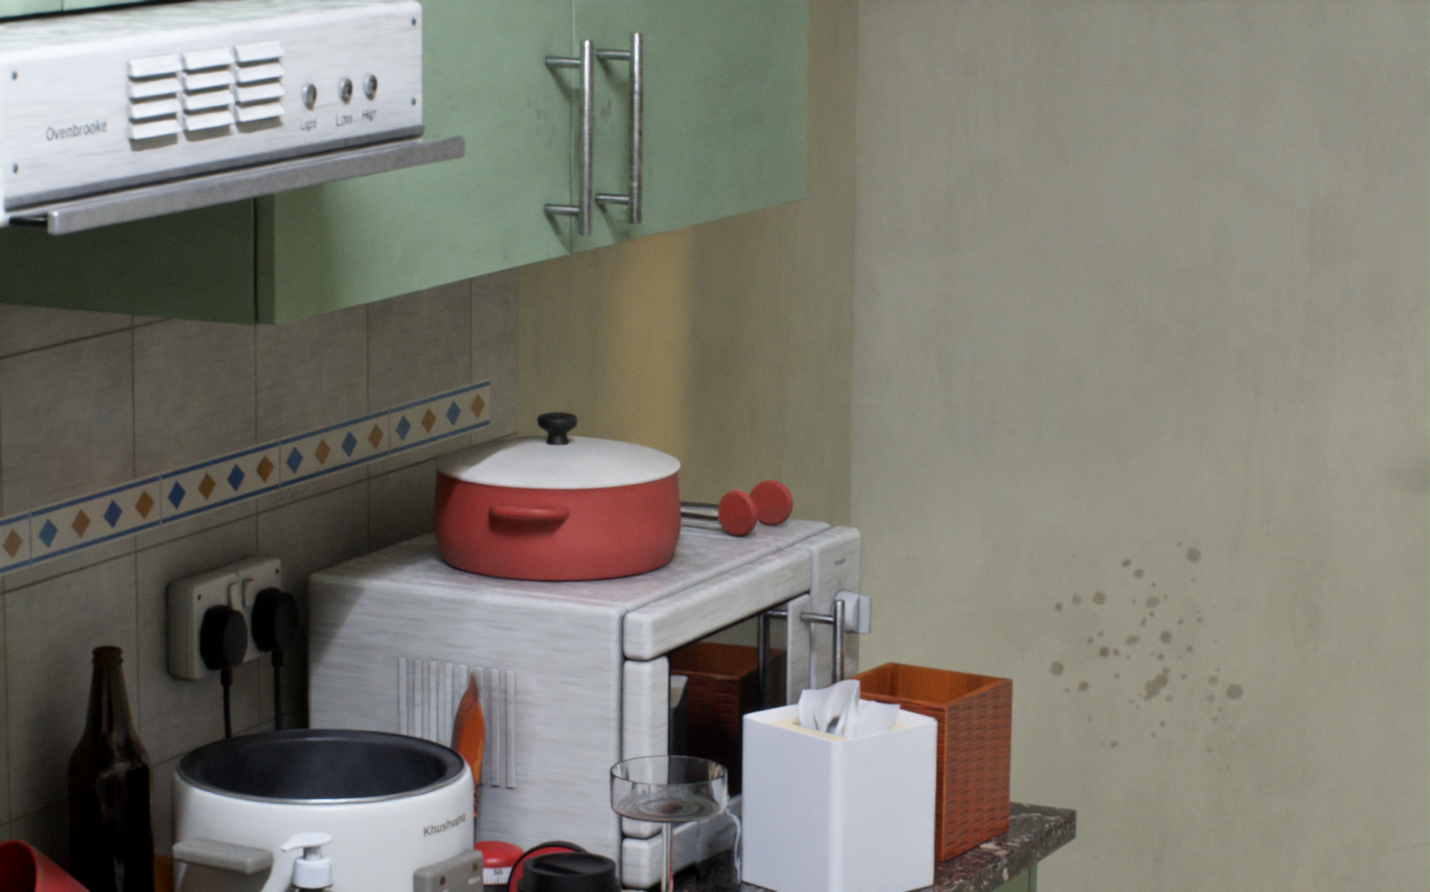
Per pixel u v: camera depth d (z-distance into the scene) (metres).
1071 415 4.945
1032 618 5.007
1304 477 4.826
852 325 5.052
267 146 2.957
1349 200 4.751
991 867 3.891
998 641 5.032
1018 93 4.913
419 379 4.108
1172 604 4.924
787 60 4.045
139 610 3.696
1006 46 4.911
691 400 4.676
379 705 3.831
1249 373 4.837
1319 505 4.823
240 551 3.839
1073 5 4.865
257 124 2.943
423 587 3.795
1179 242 4.852
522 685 3.760
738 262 4.754
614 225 3.750
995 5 4.909
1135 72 4.844
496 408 4.254
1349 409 4.789
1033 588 5.001
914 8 4.956
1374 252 4.747
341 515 3.997
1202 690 4.923
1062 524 4.972
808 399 4.957
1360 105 4.727
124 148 2.796
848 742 3.717
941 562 5.050
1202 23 4.798
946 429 5.021
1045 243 4.927
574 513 3.800
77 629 3.610
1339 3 4.720
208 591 3.739
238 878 3.433
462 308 4.173
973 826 3.937
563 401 4.404
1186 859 4.964
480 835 3.804
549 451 3.868
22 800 3.555
